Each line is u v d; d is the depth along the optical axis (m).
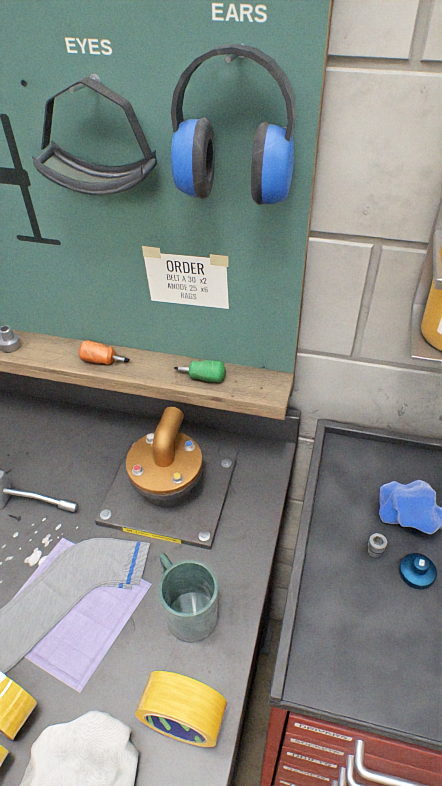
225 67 0.649
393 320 0.859
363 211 0.750
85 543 0.908
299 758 0.869
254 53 0.588
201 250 0.830
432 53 0.608
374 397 0.980
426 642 0.733
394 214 0.743
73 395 1.117
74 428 1.089
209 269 0.850
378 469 0.929
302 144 0.688
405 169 0.699
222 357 0.972
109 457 1.038
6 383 1.143
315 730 0.747
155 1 0.619
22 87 0.724
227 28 0.620
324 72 0.629
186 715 0.645
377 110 0.660
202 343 0.961
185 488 0.888
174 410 0.912
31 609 0.833
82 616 0.829
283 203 0.747
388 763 0.772
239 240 0.803
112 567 0.878
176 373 0.961
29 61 0.698
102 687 0.762
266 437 1.063
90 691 0.758
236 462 1.025
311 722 0.731
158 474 0.892
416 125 0.661
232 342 0.942
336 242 0.792
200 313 0.915
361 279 0.823
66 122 0.742
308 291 0.860
